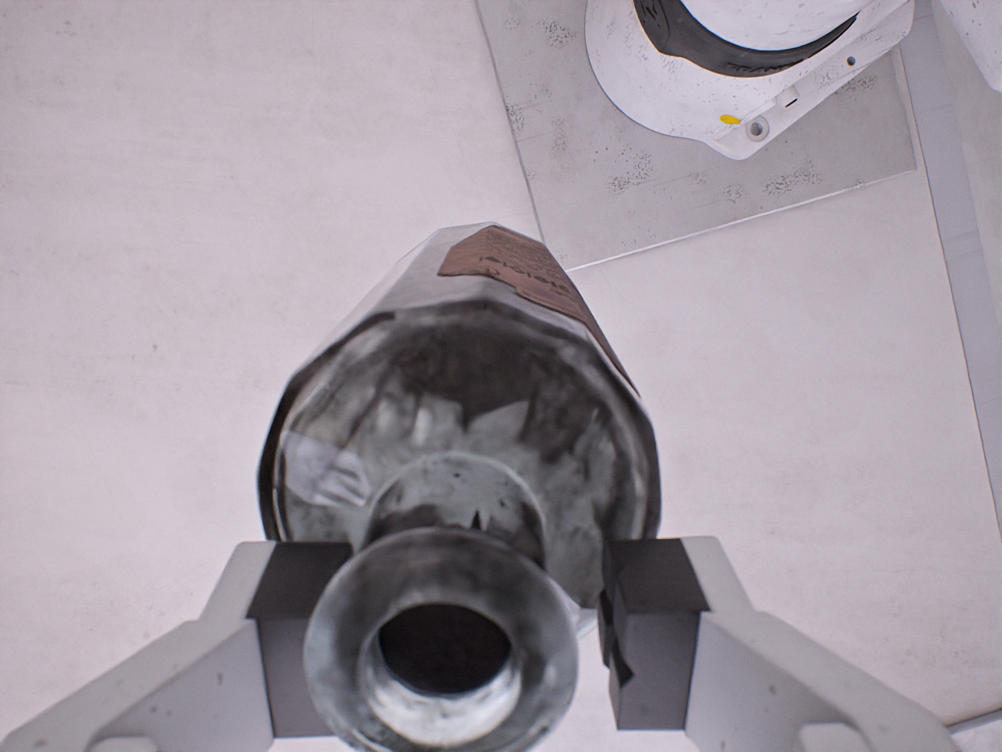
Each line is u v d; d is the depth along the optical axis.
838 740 0.066
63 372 0.528
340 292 0.531
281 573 0.090
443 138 0.522
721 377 0.551
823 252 0.544
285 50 0.510
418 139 0.521
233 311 0.529
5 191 0.512
